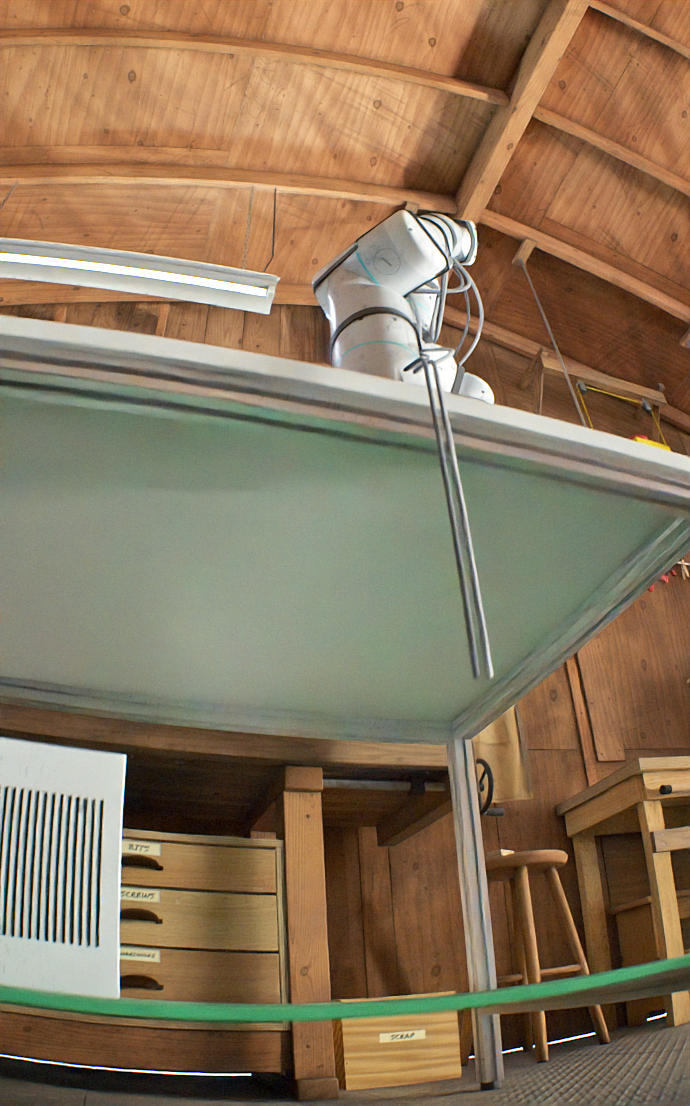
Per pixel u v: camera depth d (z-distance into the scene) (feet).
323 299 3.774
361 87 9.128
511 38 8.791
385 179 10.718
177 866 4.873
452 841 7.647
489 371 12.607
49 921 2.377
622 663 9.805
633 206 10.775
